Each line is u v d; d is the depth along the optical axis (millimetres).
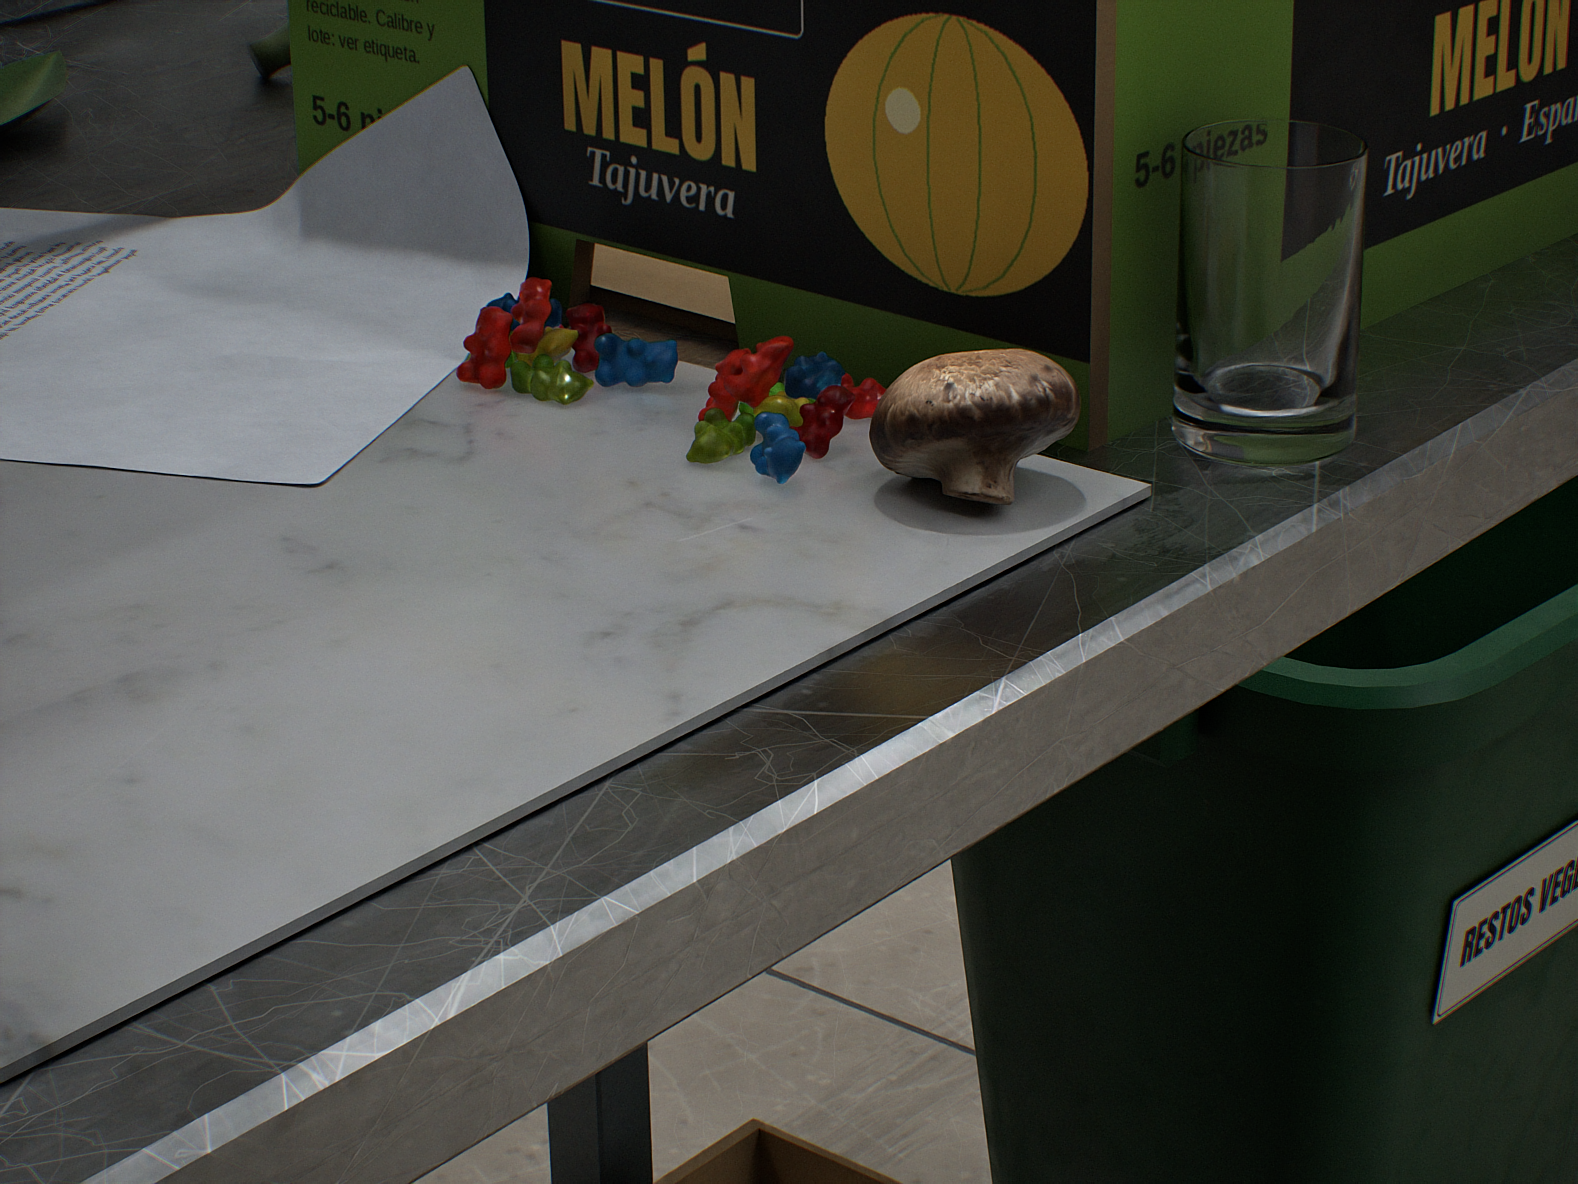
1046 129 774
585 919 580
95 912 574
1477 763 1496
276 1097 526
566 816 615
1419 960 1524
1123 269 787
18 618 698
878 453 749
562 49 879
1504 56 906
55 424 813
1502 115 913
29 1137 511
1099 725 699
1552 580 1763
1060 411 738
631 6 856
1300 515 755
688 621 692
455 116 916
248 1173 522
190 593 710
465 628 690
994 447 740
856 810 634
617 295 905
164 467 782
